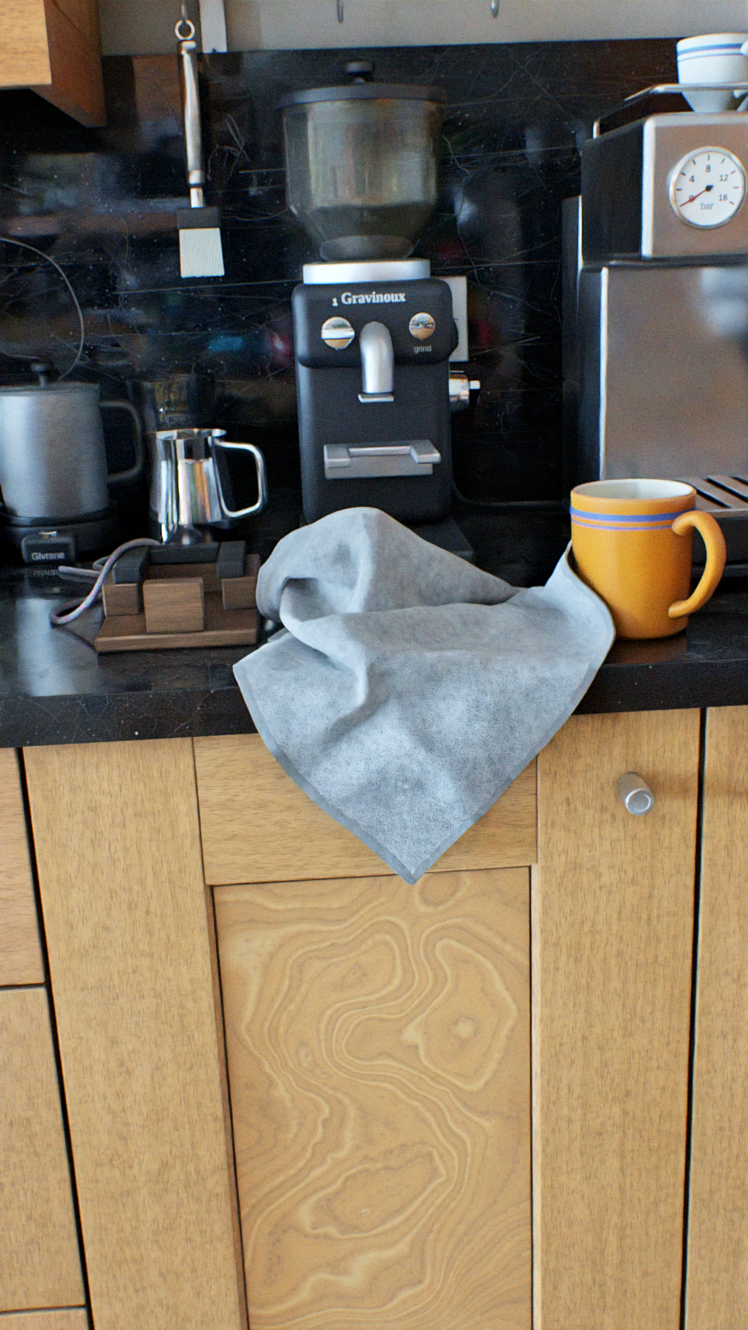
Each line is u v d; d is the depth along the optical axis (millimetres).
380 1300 1014
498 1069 962
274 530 1315
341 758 848
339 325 1098
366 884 913
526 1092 969
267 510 1424
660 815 903
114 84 1301
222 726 849
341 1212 989
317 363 1125
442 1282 1013
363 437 1175
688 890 921
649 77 1330
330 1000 937
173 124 1315
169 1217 972
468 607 916
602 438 1146
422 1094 964
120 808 877
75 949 905
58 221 1334
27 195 1325
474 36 1327
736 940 935
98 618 1009
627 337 1122
